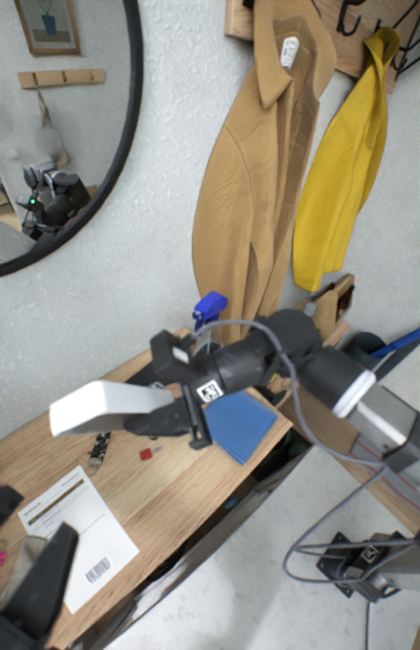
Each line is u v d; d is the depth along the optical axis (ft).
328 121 2.041
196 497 1.502
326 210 2.571
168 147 1.262
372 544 0.669
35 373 1.545
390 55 1.608
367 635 1.114
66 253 1.243
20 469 1.512
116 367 2.122
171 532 1.363
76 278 1.371
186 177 1.463
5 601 1.006
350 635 1.128
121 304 1.735
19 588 0.464
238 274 2.006
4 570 1.129
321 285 4.843
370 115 1.964
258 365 0.880
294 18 1.011
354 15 1.346
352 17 1.347
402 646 1.084
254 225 1.744
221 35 1.021
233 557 1.420
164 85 1.036
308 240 2.919
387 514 1.585
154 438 1.732
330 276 4.593
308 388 0.835
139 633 1.123
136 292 1.767
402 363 4.279
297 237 2.936
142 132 1.121
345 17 1.313
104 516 1.389
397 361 4.303
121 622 1.978
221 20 0.970
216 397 0.925
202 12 0.900
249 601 1.260
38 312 1.322
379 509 1.610
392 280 3.755
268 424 1.776
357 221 3.723
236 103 1.308
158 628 1.147
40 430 1.703
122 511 1.418
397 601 1.226
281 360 0.823
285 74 1.138
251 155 1.470
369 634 1.126
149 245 1.595
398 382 4.517
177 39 0.925
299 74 1.259
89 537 1.305
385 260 3.691
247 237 1.803
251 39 1.069
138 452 1.665
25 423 1.729
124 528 1.357
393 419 0.670
